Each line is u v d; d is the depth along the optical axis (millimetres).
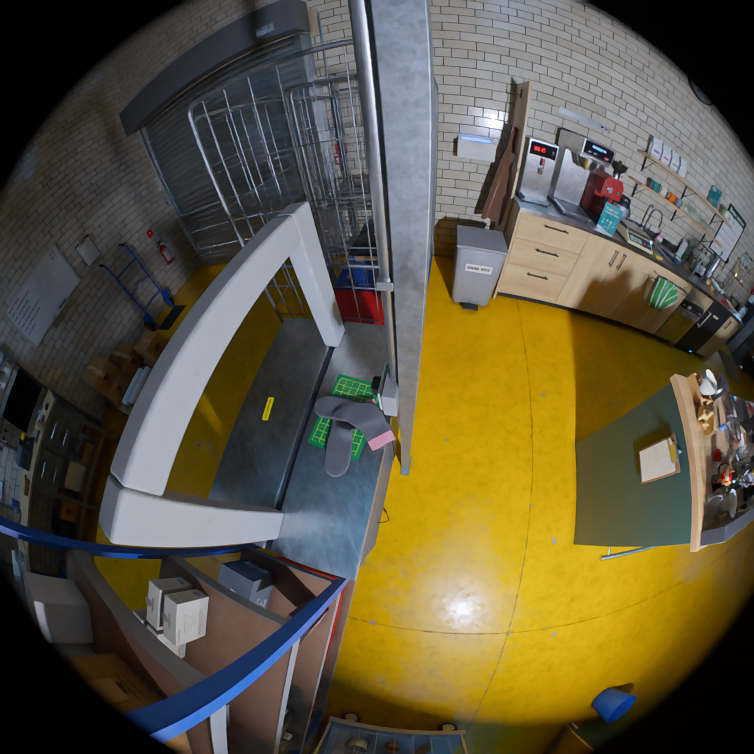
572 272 1573
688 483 408
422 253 239
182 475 1427
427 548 1170
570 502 1183
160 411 255
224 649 275
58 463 801
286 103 706
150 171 1508
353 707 585
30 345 669
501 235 1625
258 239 428
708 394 470
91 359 1500
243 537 445
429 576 1084
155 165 1413
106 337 1731
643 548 740
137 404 244
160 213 1990
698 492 342
